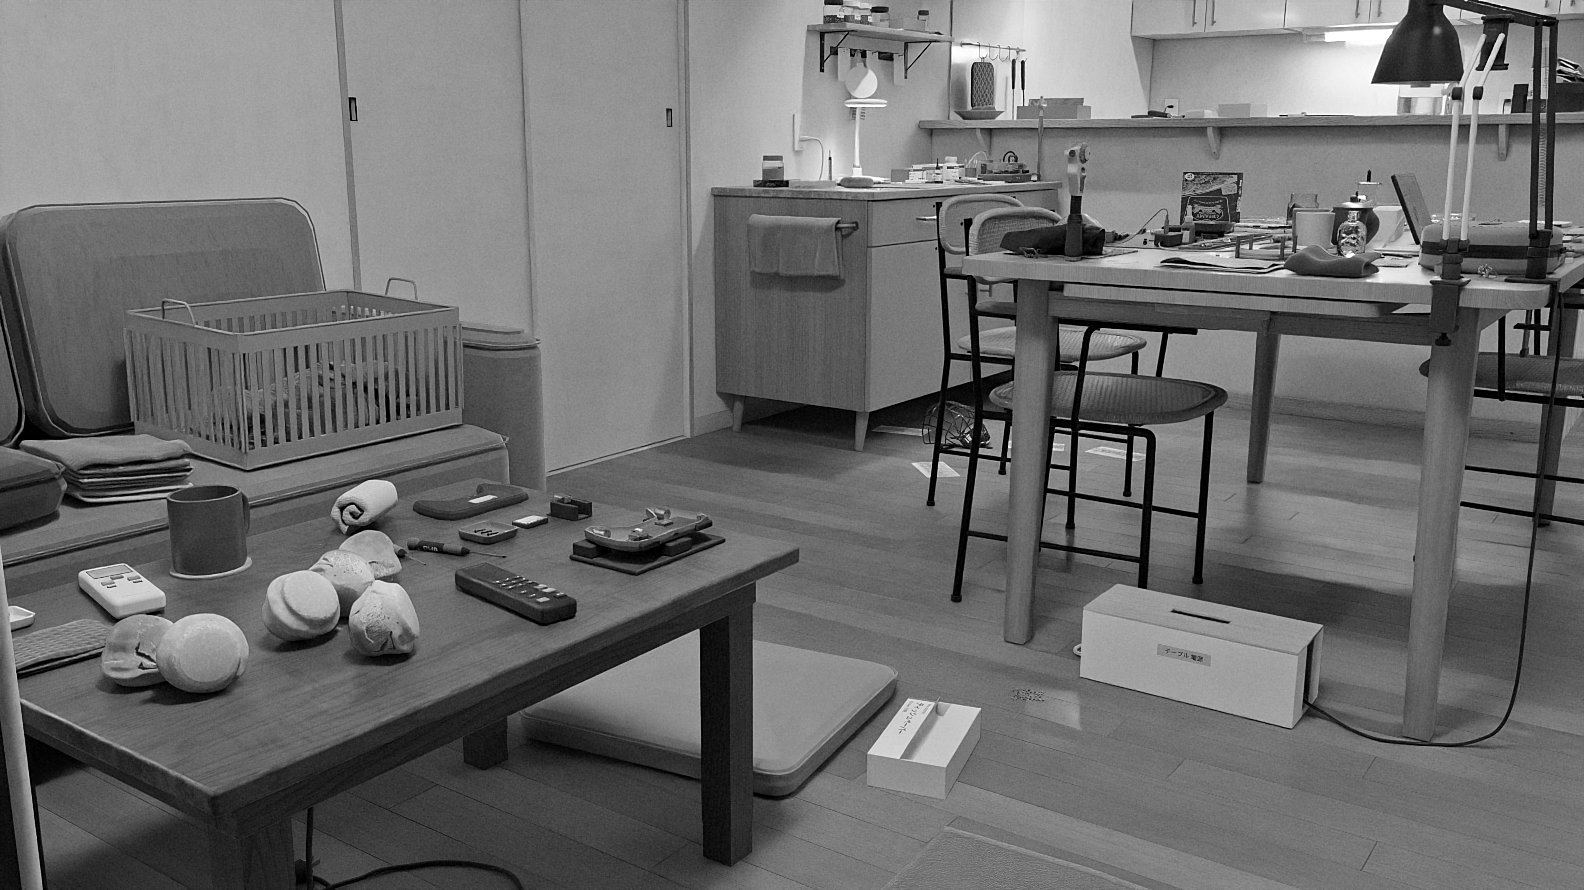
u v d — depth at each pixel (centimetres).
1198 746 207.0
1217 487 362.5
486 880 168.9
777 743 193.4
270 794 112.9
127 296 235.2
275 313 247.9
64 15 252.2
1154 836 180.2
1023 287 234.9
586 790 192.2
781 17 432.8
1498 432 422.7
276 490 209.2
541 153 357.2
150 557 192.6
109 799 189.9
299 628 131.8
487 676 126.5
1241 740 209.2
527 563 160.1
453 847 176.8
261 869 113.7
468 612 143.4
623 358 394.2
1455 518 202.4
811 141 455.4
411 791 191.9
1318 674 223.8
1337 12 612.6
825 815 185.3
